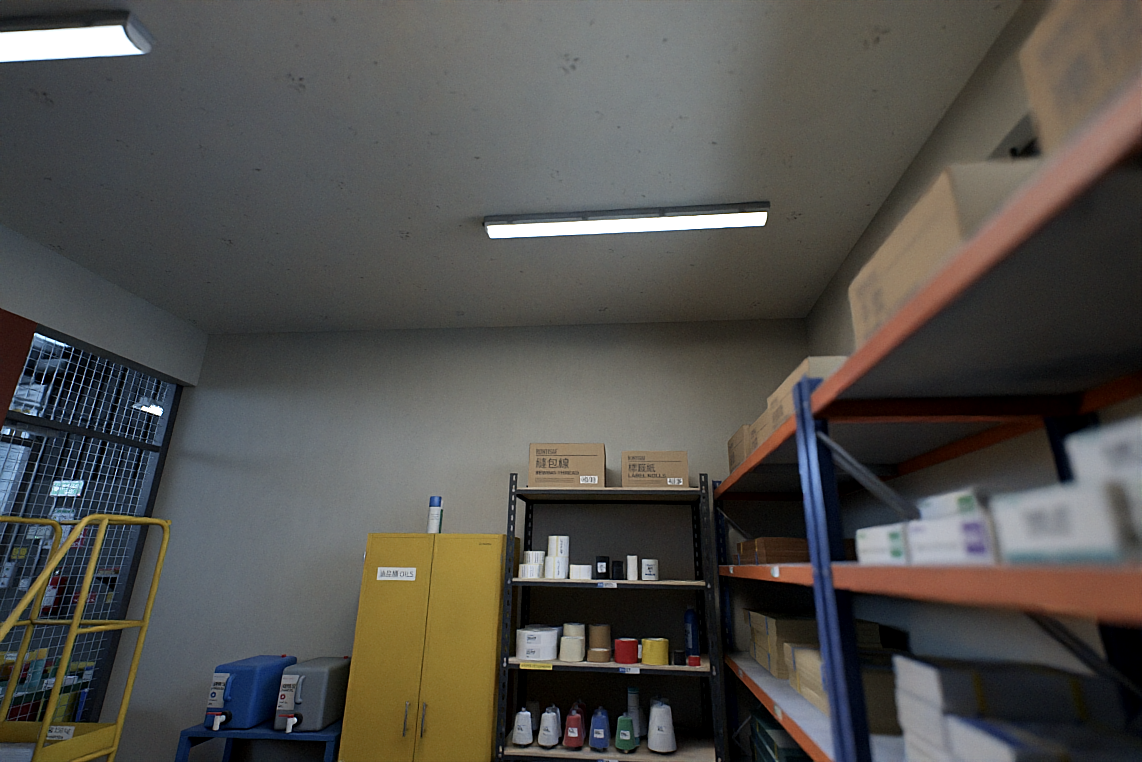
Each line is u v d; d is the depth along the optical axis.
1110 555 0.616
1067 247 0.765
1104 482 0.625
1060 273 0.831
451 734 2.657
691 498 3.170
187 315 3.713
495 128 2.069
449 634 2.790
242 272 3.144
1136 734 0.909
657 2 1.605
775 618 2.369
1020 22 1.608
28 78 1.923
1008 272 0.829
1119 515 0.614
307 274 3.149
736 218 2.456
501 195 2.440
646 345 3.629
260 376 3.863
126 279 3.256
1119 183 0.580
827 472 1.415
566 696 3.066
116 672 3.368
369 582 2.909
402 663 2.774
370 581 2.910
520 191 2.412
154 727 3.252
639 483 2.939
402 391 3.716
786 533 3.195
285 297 3.429
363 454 3.612
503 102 1.953
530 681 3.107
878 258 1.225
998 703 1.004
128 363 3.466
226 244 2.871
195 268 3.114
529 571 2.829
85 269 3.142
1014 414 1.397
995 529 0.822
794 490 3.125
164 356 3.636
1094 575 0.563
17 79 1.929
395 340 3.836
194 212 2.615
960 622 1.936
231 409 3.810
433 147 2.170
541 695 3.081
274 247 2.886
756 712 2.732
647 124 2.037
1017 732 0.882
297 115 2.034
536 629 2.849
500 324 3.751
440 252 2.896
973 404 1.415
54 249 2.962
